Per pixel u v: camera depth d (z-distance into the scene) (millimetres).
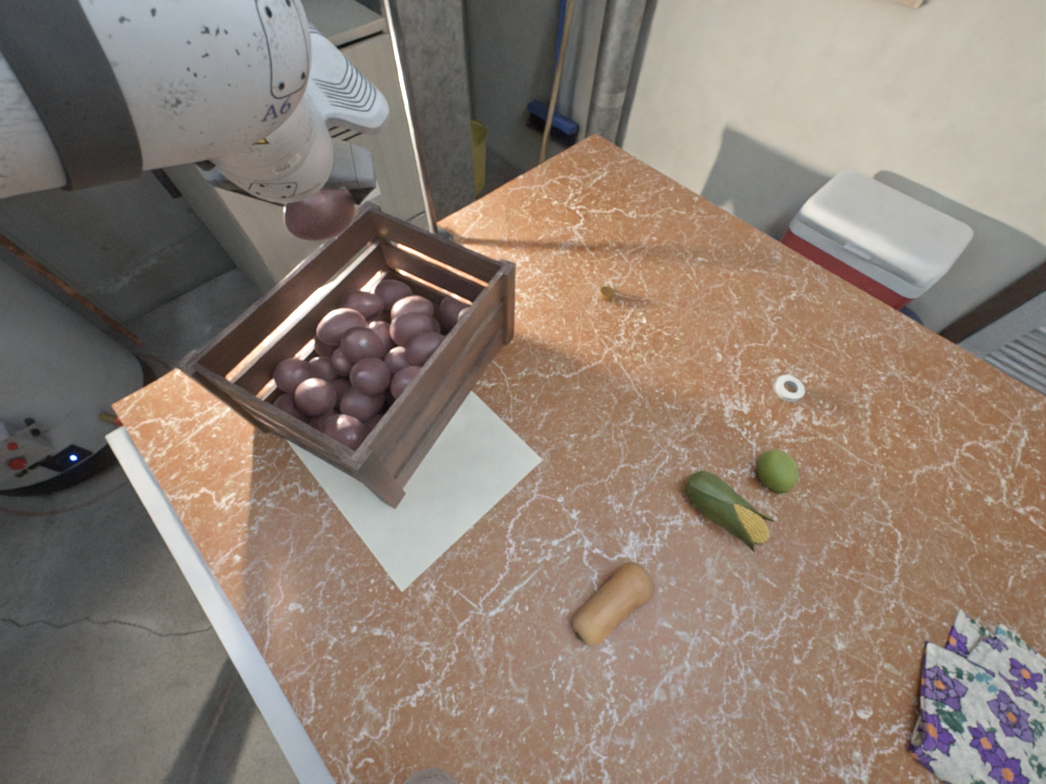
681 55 1433
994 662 601
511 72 1969
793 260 1004
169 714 1136
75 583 1275
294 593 616
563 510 692
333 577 629
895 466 758
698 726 563
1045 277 1148
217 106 134
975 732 549
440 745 541
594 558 658
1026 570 681
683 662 597
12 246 1115
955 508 725
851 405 816
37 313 1152
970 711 561
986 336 1327
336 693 562
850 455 764
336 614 606
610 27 1395
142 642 1211
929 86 1088
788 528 695
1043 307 1197
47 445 1188
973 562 683
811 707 579
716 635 615
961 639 625
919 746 548
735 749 553
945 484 746
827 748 559
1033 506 734
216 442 722
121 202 1480
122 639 1212
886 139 1204
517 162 2311
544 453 739
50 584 1271
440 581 632
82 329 1294
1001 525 715
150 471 696
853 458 762
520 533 671
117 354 1403
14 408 1120
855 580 661
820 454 763
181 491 680
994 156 1085
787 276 978
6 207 1298
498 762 536
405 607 614
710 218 1065
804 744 559
